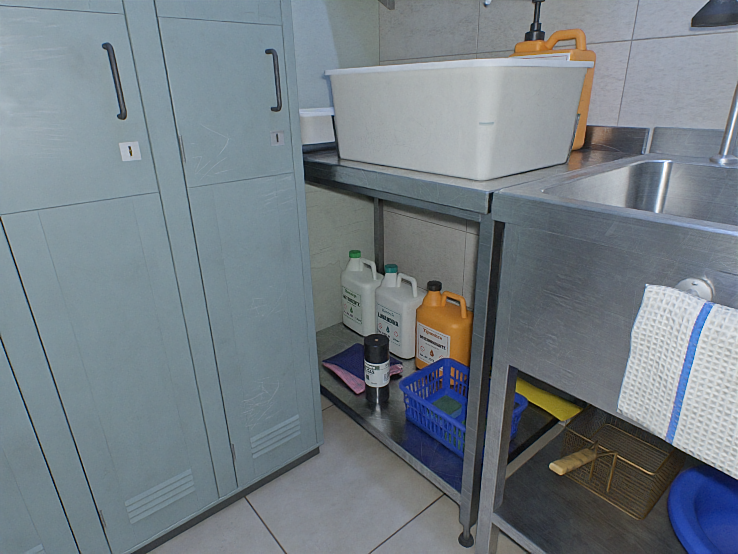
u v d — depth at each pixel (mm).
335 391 1468
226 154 950
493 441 925
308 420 1314
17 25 693
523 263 744
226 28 883
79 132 779
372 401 1409
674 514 830
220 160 946
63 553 963
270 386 1192
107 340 901
